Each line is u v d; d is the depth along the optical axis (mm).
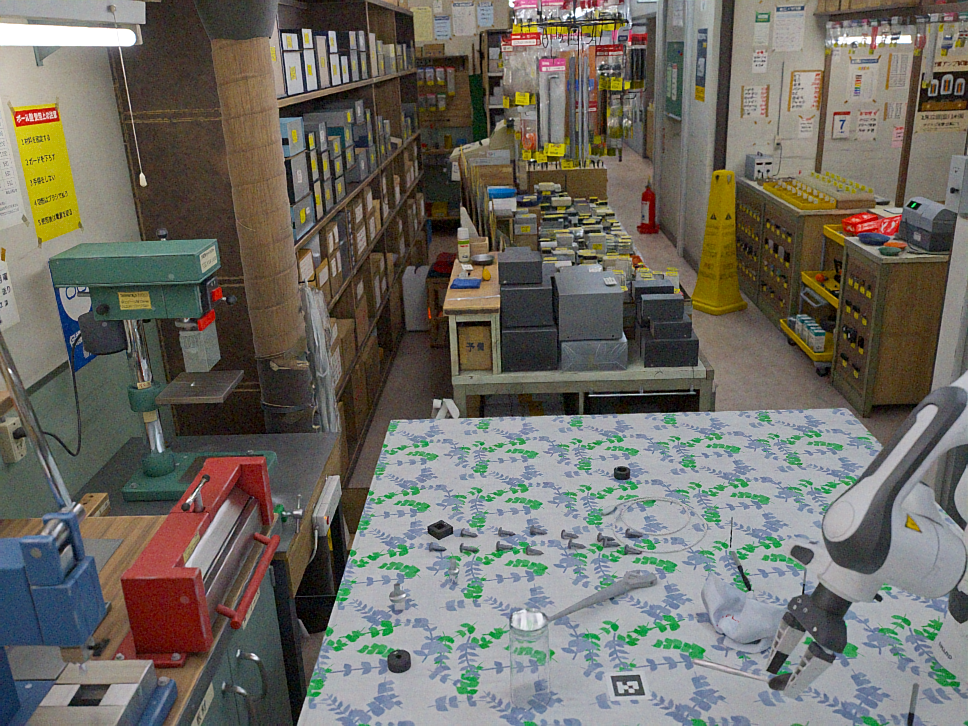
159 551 1342
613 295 2677
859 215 4844
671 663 1436
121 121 2354
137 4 1865
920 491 1124
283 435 2338
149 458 2062
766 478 2025
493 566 1725
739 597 1547
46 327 1960
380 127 4946
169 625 1304
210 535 1479
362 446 4004
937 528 1069
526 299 2709
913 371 4026
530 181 5377
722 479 2029
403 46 6136
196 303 1898
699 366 2738
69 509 1105
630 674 1415
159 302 1899
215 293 1930
